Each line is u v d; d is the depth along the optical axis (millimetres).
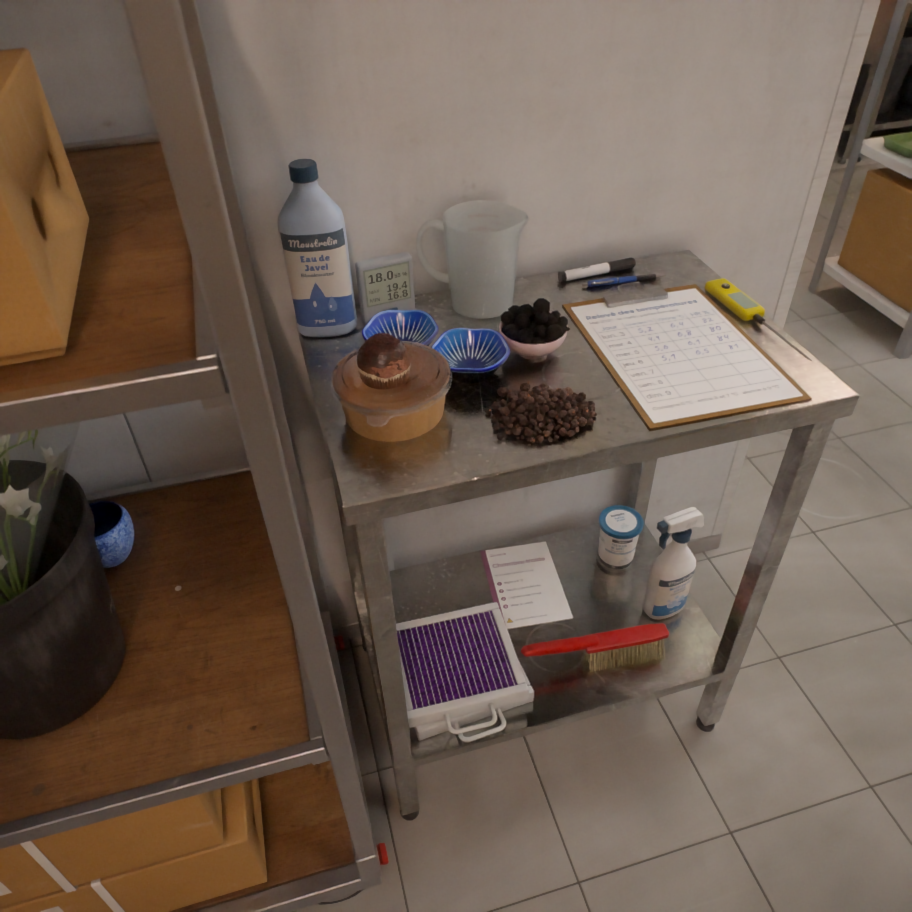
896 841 1386
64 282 605
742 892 1330
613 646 1395
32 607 806
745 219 1324
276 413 1244
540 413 962
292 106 1010
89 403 546
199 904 1167
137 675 1013
